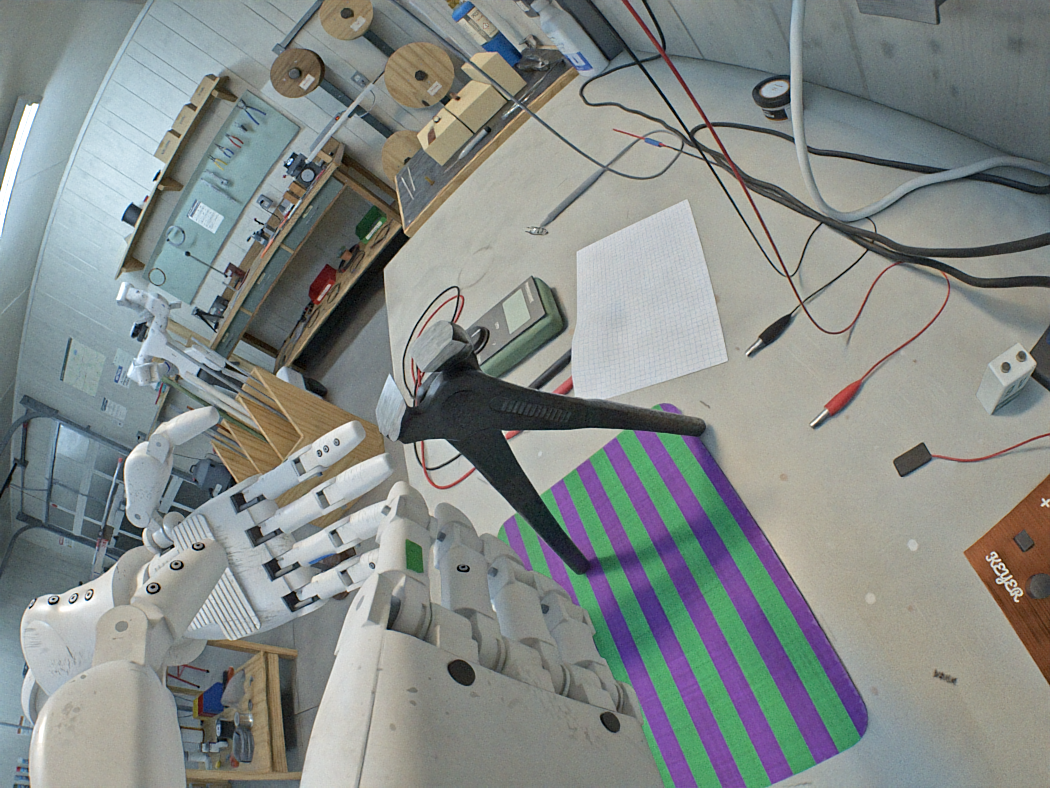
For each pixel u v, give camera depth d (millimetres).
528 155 745
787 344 307
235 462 2061
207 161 2423
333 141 2669
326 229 3102
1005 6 129
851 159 317
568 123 706
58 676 147
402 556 103
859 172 307
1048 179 178
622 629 295
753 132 413
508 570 135
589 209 550
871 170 299
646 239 457
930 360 224
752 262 357
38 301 2433
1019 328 181
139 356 2232
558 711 78
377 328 2958
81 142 1935
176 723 53
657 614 284
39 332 2583
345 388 2903
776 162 377
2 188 1299
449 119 1003
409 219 1007
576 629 125
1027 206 189
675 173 471
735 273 365
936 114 255
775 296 329
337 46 2257
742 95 449
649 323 408
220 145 2390
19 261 1951
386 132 2730
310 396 2028
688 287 394
